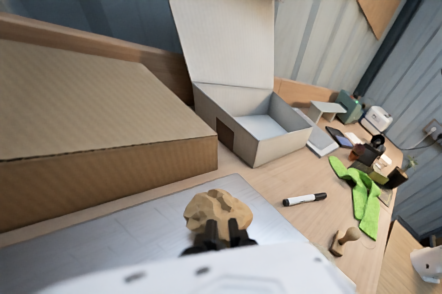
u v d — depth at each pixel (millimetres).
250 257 68
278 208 322
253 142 298
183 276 53
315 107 638
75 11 229
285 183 374
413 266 781
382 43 1086
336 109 761
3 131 123
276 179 365
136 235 148
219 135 328
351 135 858
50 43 186
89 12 235
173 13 226
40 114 141
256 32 337
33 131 133
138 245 145
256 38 343
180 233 166
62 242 123
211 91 316
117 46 223
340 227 392
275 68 543
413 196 1619
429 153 1343
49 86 157
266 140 308
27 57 160
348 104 826
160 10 276
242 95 380
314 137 572
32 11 208
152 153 189
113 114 175
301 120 461
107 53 220
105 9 237
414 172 1480
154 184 219
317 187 433
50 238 121
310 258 76
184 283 50
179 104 234
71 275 117
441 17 955
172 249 156
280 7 422
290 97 591
